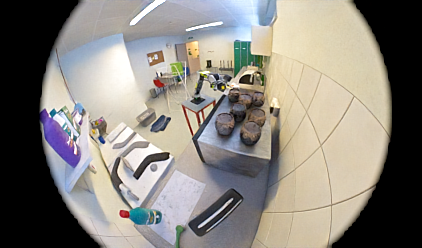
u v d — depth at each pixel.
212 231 0.261
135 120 2.256
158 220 0.262
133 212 0.177
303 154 0.226
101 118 1.150
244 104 0.541
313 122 0.211
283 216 0.163
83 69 0.687
